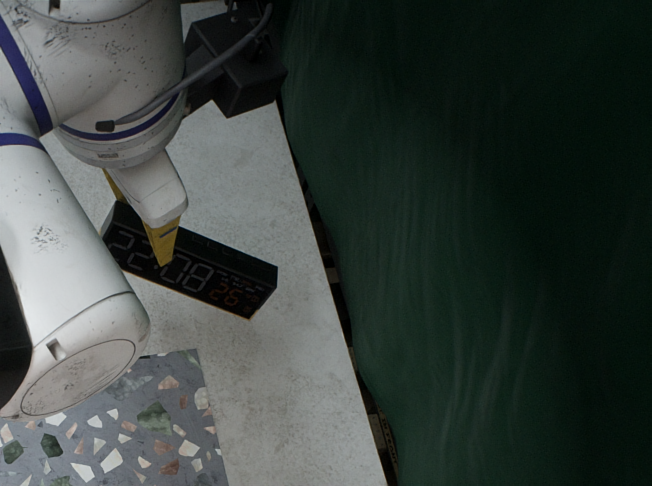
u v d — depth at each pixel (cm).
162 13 52.0
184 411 98.5
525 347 72.3
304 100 104.0
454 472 85.0
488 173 72.1
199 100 68.1
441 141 79.4
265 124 110.9
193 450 97.2
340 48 93.9
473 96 73.6
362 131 93.9
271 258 105.2
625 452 63.9
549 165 65.5
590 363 64.1
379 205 93.4
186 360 100.4
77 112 55.8
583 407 66.1
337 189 102.2
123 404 98.3
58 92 52.8
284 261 105.2
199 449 97.3
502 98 69.4
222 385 100.0
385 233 92.4
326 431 99.1
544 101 64.3
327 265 210.8
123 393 98.7
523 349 72.6
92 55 52.0
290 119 108.9
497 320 76.6
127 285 49.4
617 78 57.8
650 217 57.5
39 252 47.1
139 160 64.1
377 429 177.7
